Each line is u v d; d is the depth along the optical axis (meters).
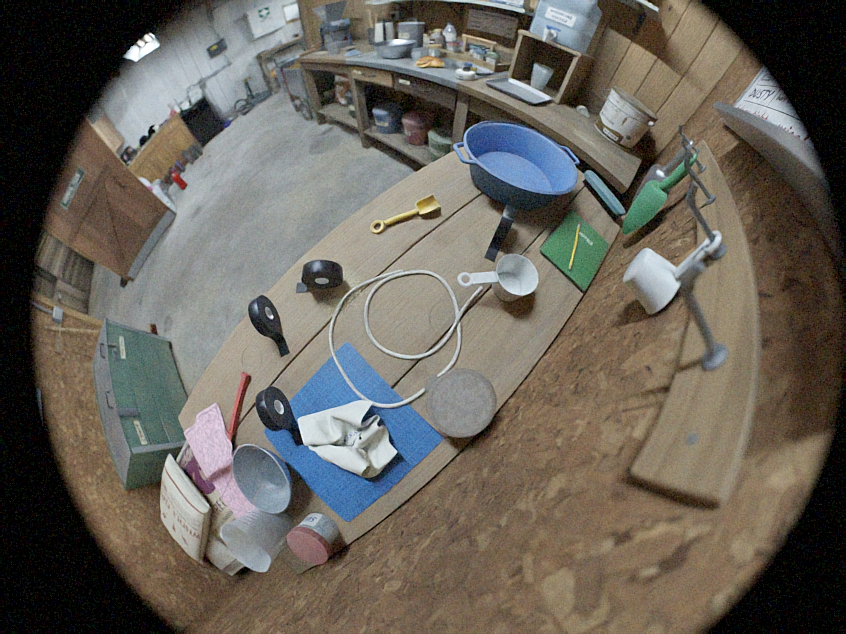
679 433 0.077
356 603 0.133
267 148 1.621
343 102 1.459
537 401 0.331
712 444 0.051
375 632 0.076
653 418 0.120
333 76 1.371
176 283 1.198
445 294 0.474
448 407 0.340
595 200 0.595
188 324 1.134
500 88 0.637
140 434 0.403
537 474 0.192
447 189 0.546
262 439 0.368
